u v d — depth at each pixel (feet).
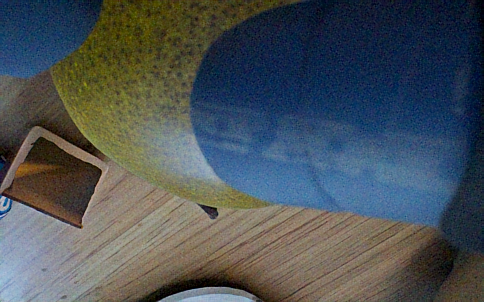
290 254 0.756
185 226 0.653
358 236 0.765
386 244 0.801
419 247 0.834
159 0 0.213
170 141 0.254
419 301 0.986
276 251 0.742
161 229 0.646
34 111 0.479
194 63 0.222
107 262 0.669
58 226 0.599
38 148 0.466
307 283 0.830
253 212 0.665
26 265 0.636
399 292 0.936
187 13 0.212
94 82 0.248
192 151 0.255
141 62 0.228
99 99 0.253
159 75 0.228
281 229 0.706
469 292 0.690
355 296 0.904
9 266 0.630
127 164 0.302
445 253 0.871
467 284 0.702
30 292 0.677
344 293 0.886
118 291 0.722
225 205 0.311
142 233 0.643
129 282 0.713
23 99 0.467
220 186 0.279
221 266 0.737
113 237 0.636
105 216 0.605
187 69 0.224
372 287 0.895
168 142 0.255
